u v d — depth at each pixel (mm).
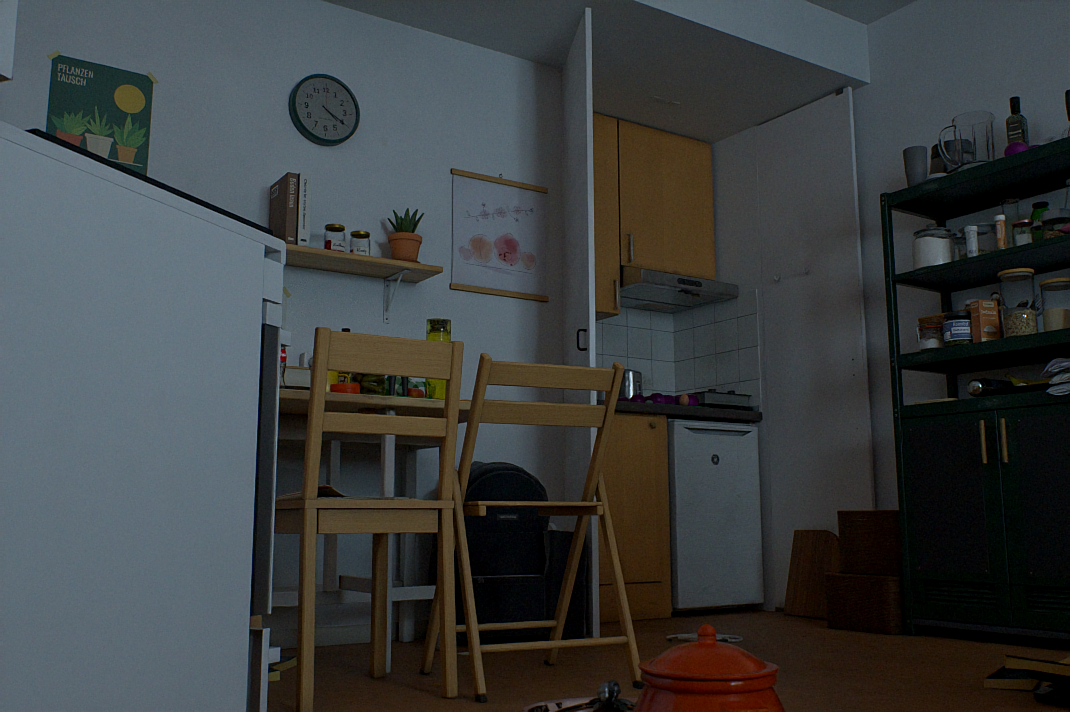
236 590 1674
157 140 3220
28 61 3039
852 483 4128
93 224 1430
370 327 3541
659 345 5068
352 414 2286
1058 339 3155
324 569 2967
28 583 1291
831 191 4351
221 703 1622
